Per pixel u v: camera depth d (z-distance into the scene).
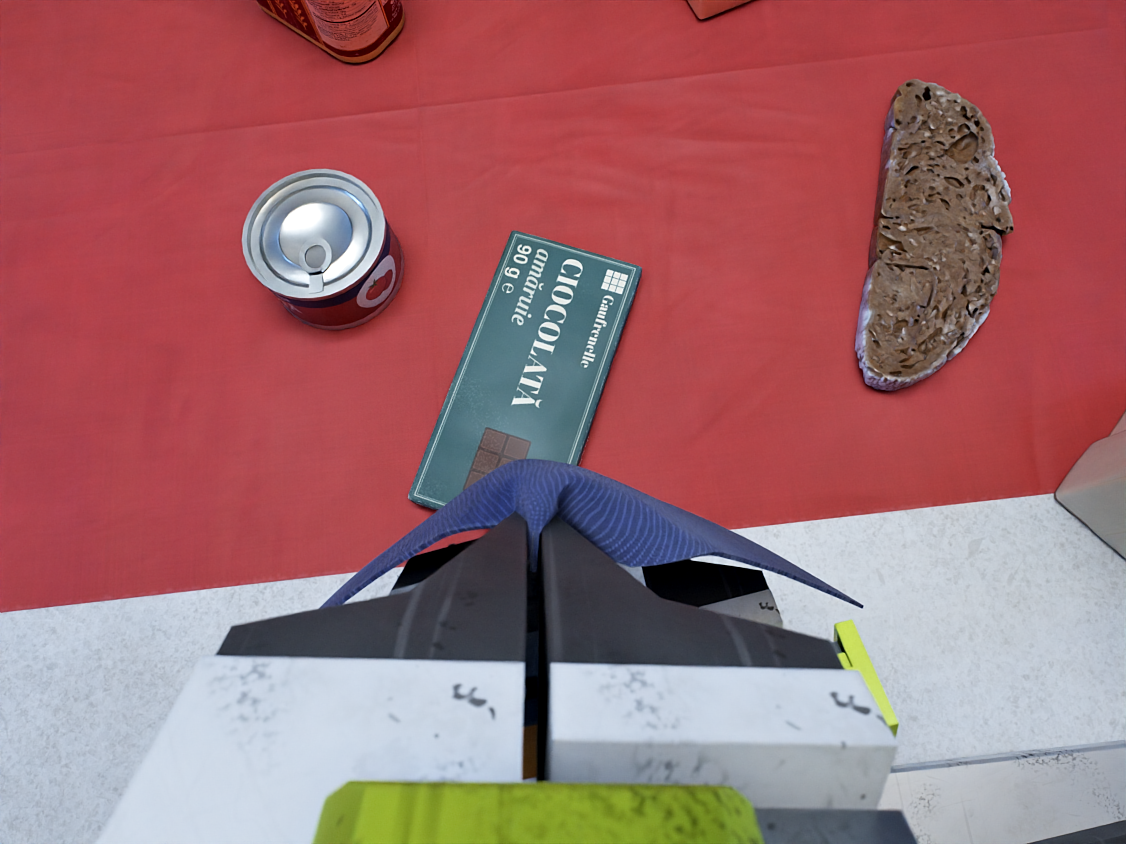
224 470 0.394
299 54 0.462
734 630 0.101
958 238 0.400
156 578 0.380
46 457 0.399
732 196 0.427
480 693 0.084
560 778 0.082
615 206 0.427
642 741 0.080
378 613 0.101
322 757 0.075
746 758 0.081
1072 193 0.420
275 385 0.406
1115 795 0.331
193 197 0.438
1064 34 0.448
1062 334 0.398
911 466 0.383
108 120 0.454
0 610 0.379
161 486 0.393
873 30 0.453
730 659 0.095
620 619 0.102
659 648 0.096
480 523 0.155
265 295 0.420
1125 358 0.394
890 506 0.378
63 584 0.381
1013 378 0.393
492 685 0.085
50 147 0.450
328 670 0.086
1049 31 0.449
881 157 0.426
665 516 0.163
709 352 0.402
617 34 0.458
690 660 0.094
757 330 0.405
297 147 0.445
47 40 0.471
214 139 0.448
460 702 0.083
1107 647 0.358
